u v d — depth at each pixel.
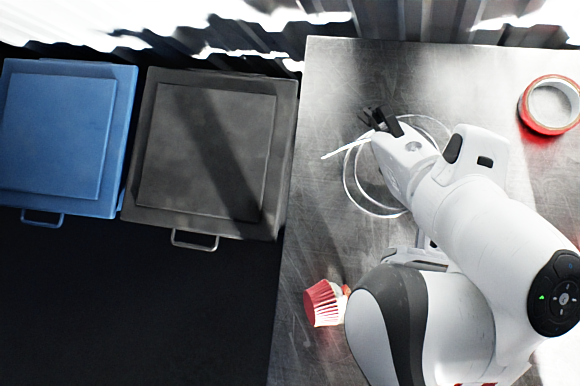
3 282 1.974
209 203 1.232
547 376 0.805
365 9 0.883
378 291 0.462
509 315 0.446
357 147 0.926
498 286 0.444
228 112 1.267
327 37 0.976
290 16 0.987
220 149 1.253
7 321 1.941
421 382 0.418
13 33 1.387
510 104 0.893
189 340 1.805
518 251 0.439
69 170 1.315
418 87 0.927
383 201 0.900
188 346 1.802
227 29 1.122
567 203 0.847
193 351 1.795
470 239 0.479
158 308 1.846
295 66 1.394
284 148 1.234
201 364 1.782
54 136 1.341
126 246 1.912
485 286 0.462
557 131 0.825
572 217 0.841
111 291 1.889
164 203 1.252
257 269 1.809
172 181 1.259
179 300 1.838
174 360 1.801
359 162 0.921
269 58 1.309
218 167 1.245
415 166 0.592
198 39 1.233
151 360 1.816
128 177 1.294
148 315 1.848
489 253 0.457
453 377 0.464
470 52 0.922
